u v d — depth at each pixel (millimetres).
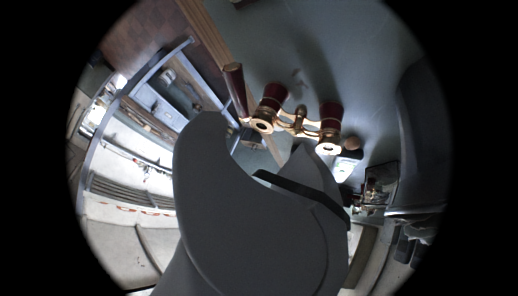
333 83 87
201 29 71
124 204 609
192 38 756
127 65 1167
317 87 100
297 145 219
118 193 637
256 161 1696
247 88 137
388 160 136
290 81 106
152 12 394
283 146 255
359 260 270
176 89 1264
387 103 71
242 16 56
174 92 1253
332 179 70
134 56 964
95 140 498
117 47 693
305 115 115
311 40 61
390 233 193
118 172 772
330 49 61
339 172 215
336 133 93
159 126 776
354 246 325
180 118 978
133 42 700
